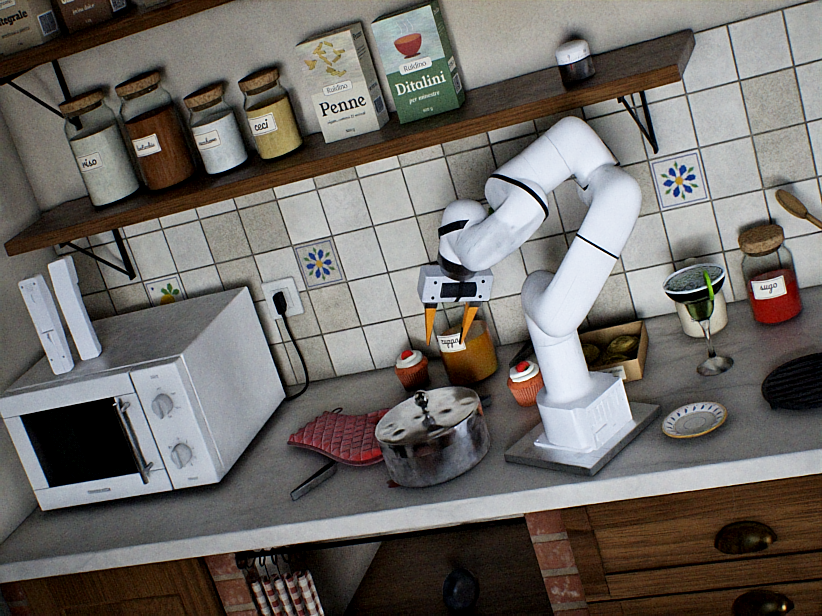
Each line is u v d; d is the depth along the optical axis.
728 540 2.124
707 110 2.492
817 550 2.106
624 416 2.270
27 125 2.998
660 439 2.216
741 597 2.175
